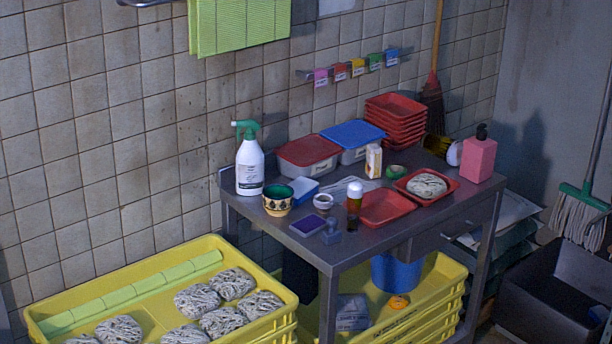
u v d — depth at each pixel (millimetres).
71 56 1722
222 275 2063
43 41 1656
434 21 2581
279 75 2199
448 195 2193
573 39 2664
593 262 2869
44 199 1829
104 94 1828
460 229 2231
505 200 2854
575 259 2939
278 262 2544
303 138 2319
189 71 1976
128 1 1716
